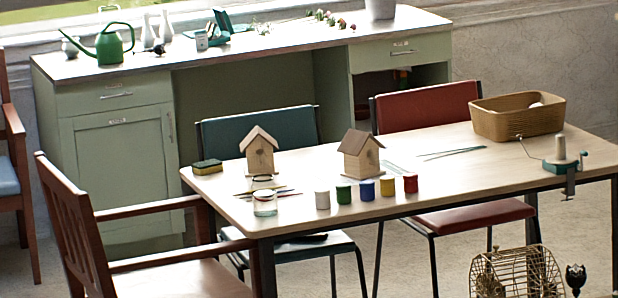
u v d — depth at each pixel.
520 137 5.596
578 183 5.263
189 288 5.174
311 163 5.486
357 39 6.949
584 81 8.105
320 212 4.950
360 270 5.572
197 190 5.320
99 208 6.741
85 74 6.557
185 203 5.392
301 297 6.320
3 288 6.644
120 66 6.659
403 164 5.399
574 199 7.290
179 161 7.327
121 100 6.660
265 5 7.433
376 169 5.299
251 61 7.340
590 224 6.934
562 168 5.153
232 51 6.795
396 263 6.628
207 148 5.738
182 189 7.466
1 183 6.519
